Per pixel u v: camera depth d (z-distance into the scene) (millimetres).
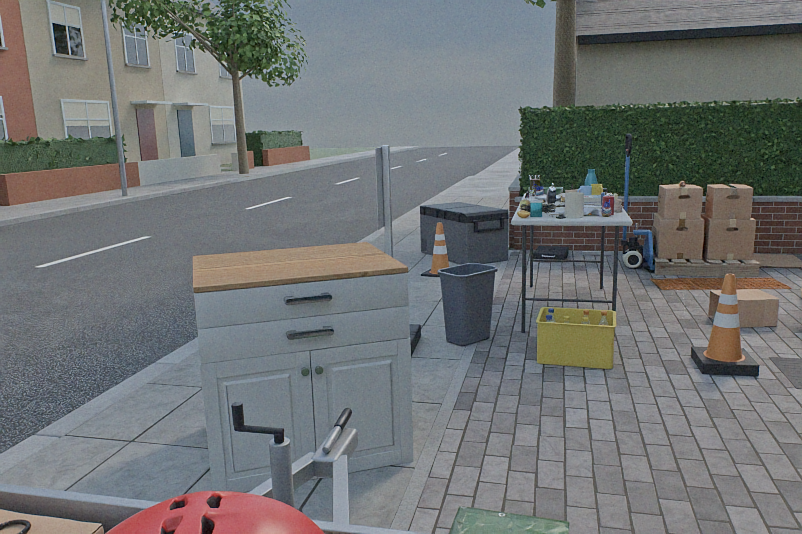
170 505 736
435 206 6621
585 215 3941
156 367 3709
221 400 2319
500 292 5145
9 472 2592
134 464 2627
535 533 2110
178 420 3021
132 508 1000
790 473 2425
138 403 3223
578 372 3461
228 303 2257
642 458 2562
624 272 5707
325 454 1805
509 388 3279
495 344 3940
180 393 3334
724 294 3387
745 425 2813
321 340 2384
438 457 2616
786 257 6034
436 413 3019
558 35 7444
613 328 3443
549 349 3562
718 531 2097
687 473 2445
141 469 2586
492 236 6192
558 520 2176
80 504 1022
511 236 6937
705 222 5627
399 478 2471
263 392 2353
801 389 3163
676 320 4303
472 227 6068
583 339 3496
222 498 754
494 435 2788
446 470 2516
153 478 2516
